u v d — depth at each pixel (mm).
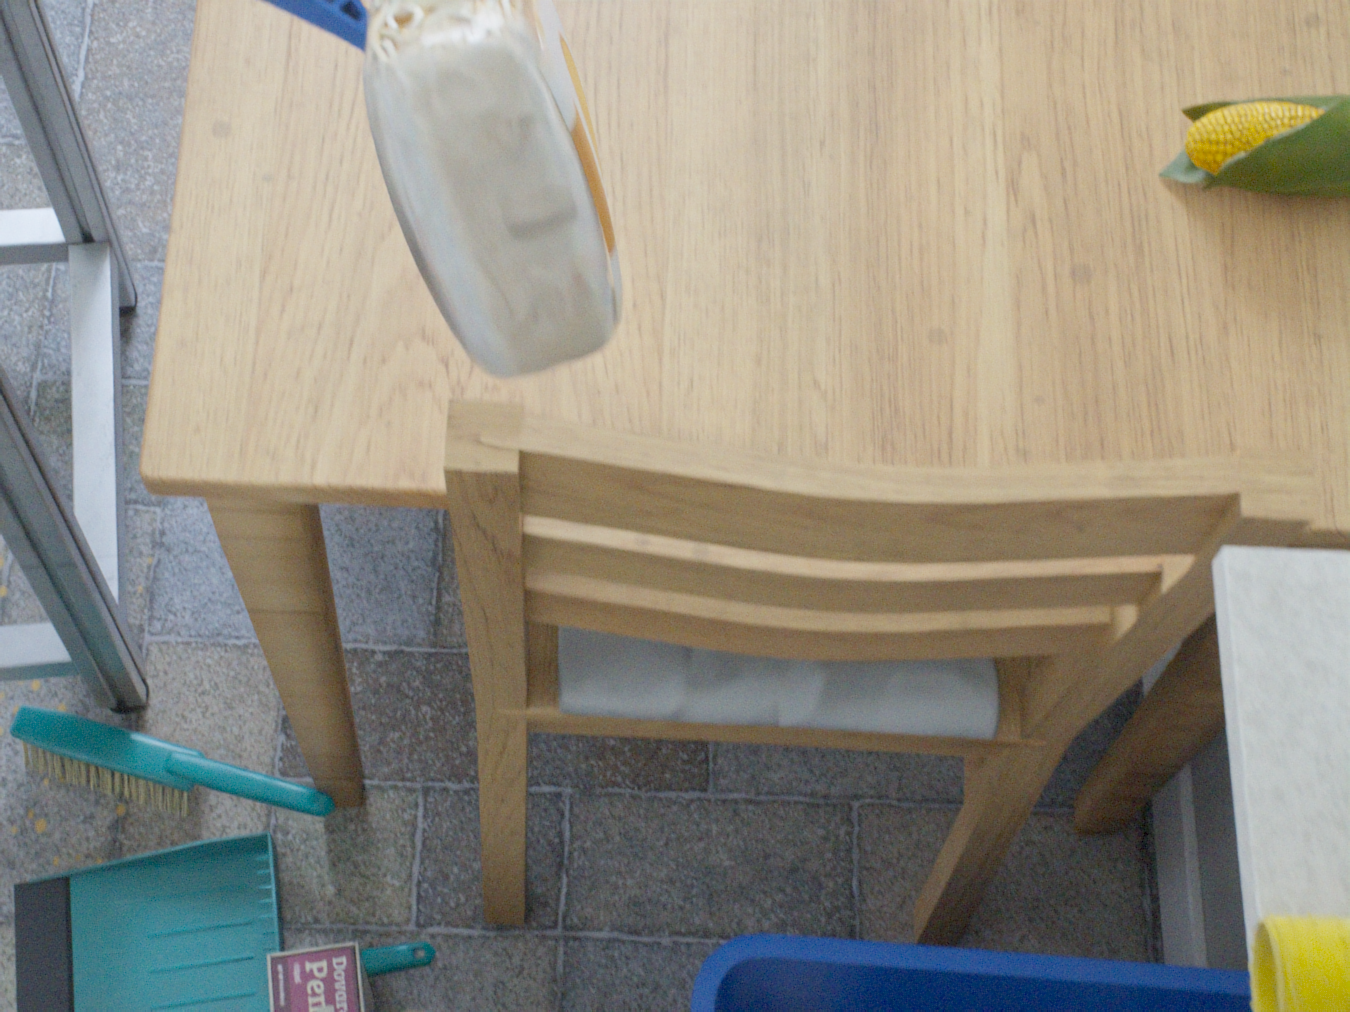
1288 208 1322
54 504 1556
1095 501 1023
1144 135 1338
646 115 1323
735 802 1932
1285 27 1375
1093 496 1018
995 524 1040
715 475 1011
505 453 1011
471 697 1957
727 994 1529
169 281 1259
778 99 1333
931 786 1949
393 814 1911
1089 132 1336
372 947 1864
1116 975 1485
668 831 1918
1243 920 1724
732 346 1264
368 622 1980
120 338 2080
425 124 732
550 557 1165
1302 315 1293
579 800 1925
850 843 1924
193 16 2229
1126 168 1327
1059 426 1255
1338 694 908
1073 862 1929
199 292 1257
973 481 1018
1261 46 1368
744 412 1247
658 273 1280
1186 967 1491
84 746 1857
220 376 1237
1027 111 1340
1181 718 1627
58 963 1839
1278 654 914
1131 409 1262
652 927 1884
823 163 1317
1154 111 1345
